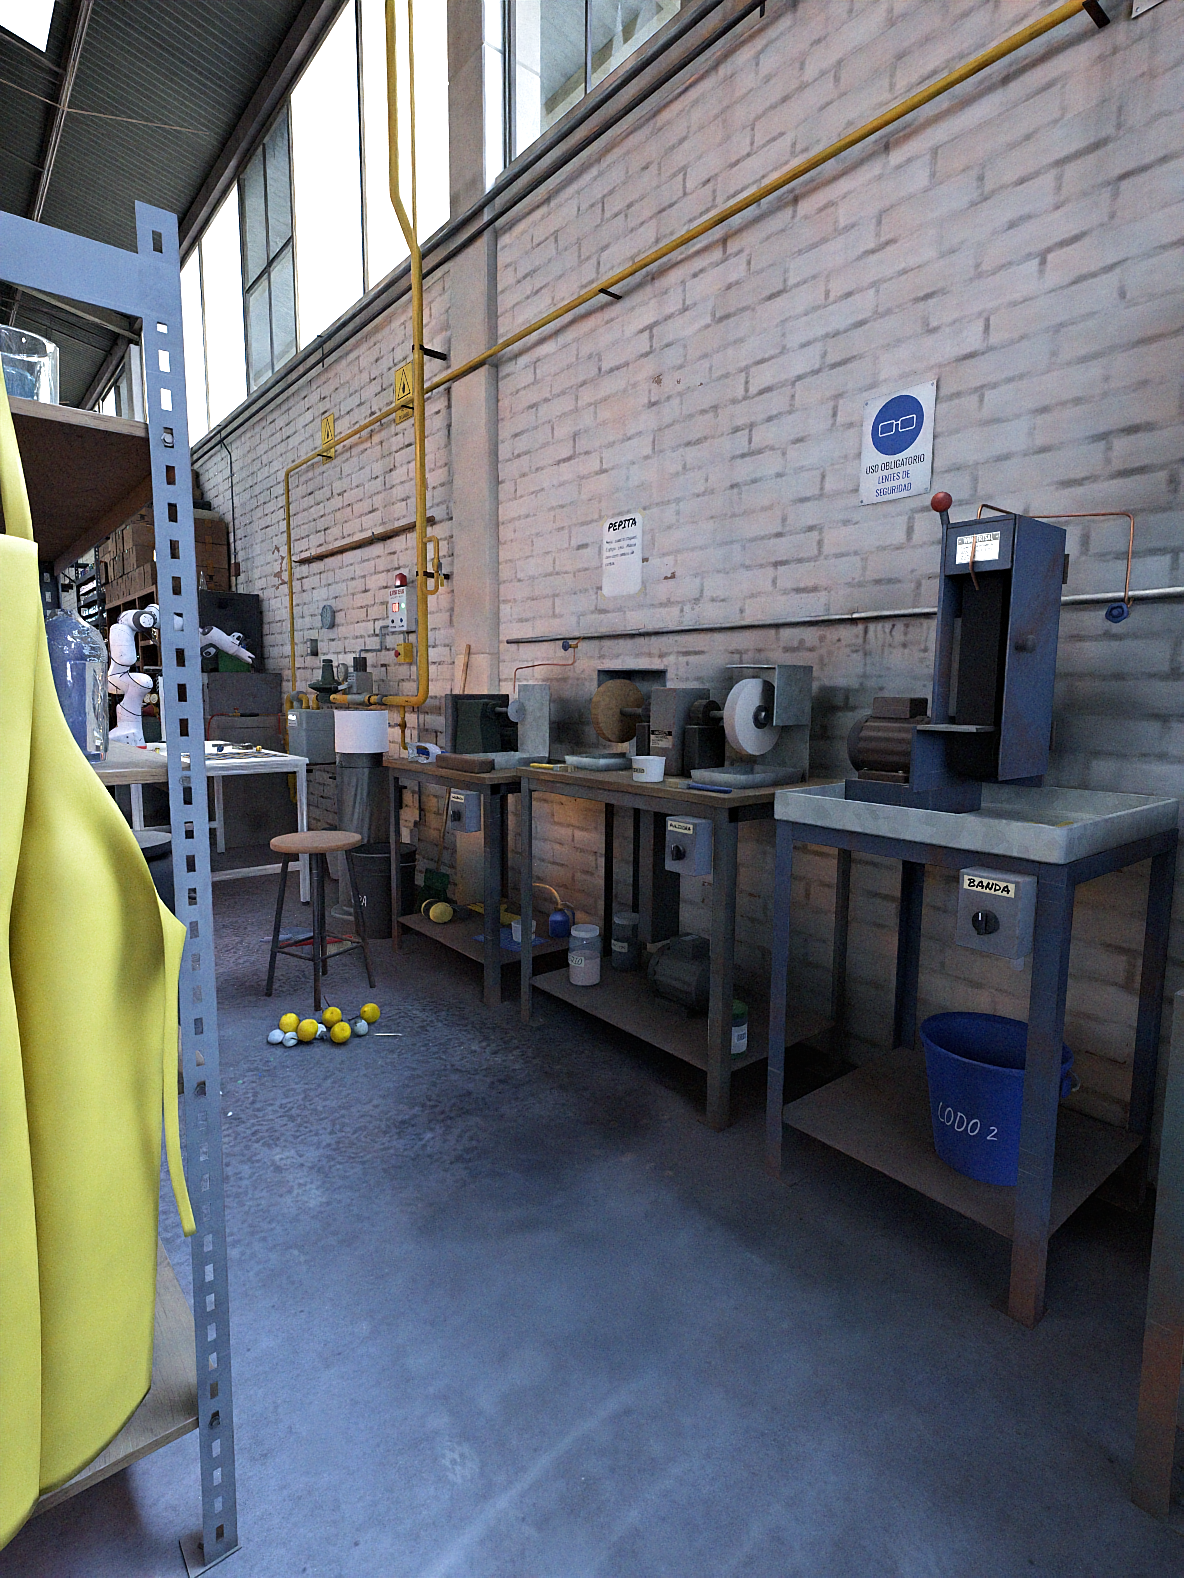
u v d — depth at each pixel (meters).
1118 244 1.681
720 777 2.025
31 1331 0.743
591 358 2.971
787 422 2.329
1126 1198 1.711
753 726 2.087
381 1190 1.717
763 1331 1.352
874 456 2.121
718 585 2.568
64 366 10.155
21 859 0.757
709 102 2.473
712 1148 1.883
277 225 6.652
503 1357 1.295
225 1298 0.971
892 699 1.766
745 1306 1.405
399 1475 1.103
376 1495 1.076
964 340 1.931
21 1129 0.724
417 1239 1.566
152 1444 0.938
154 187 6.461
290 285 7.482
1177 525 1.632
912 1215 1.653
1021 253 1.825
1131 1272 1.502
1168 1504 1.047
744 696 2.053
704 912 2.713
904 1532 1.037
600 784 2.179
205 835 0.905
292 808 5.556
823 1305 1.410
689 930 2.776
